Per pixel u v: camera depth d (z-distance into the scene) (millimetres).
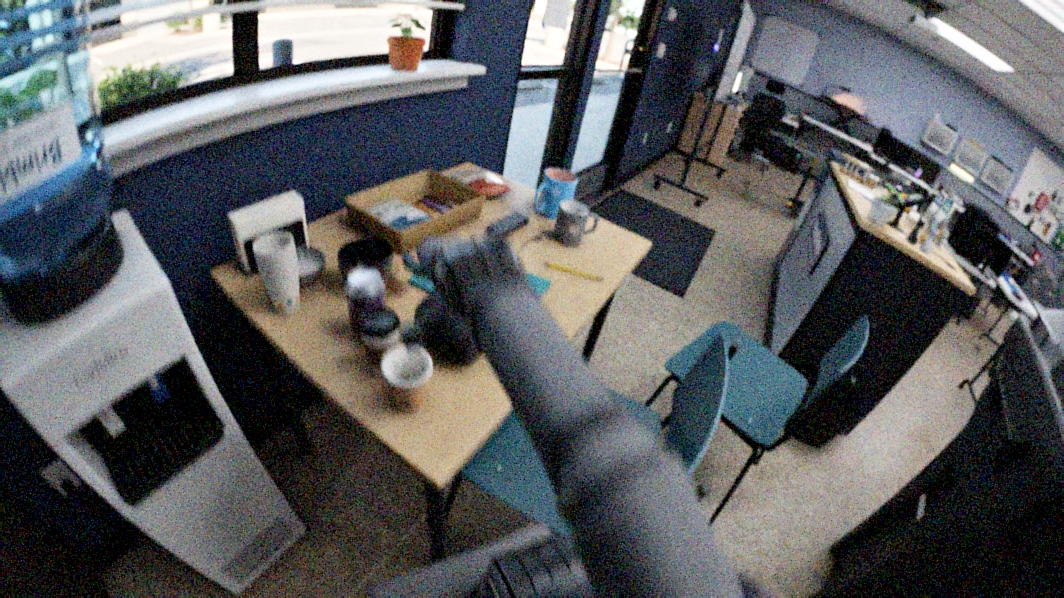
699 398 800
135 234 484
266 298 717
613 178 3357
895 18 3492
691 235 3035
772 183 4995
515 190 1292
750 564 1162
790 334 1759
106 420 419
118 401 483
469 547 1095
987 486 550
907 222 1474
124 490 435
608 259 1069
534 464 884
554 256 1029
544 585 341
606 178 3350
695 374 890
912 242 1257
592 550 179
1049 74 1727
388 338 596
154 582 700
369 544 1030
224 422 617
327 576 922
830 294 1490
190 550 595
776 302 2338
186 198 690
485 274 317
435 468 542
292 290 674
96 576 552
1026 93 2553
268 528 824
